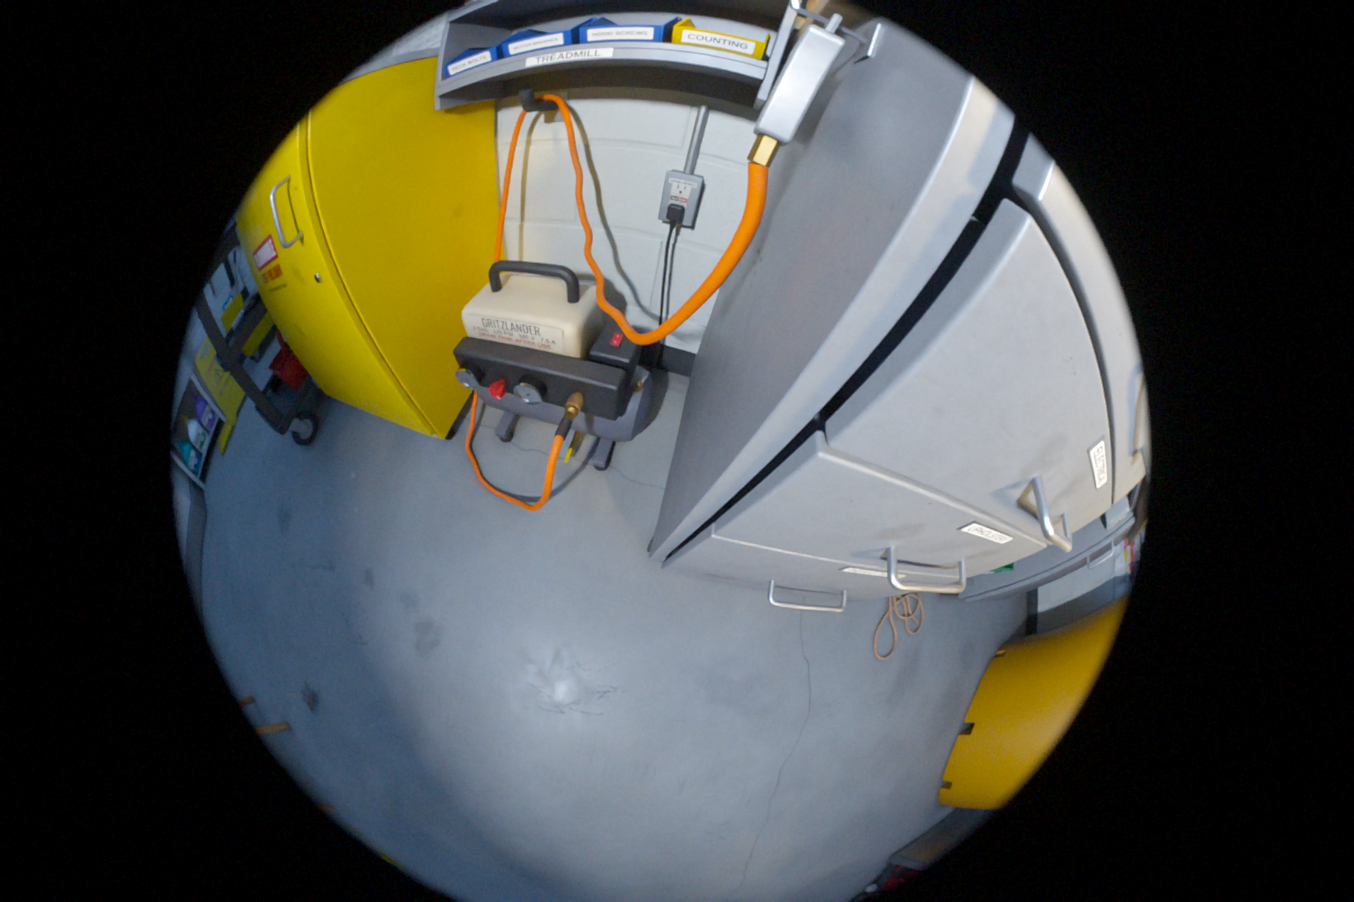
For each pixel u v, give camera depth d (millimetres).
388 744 280
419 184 251
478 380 482
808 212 130
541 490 685
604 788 383
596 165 414
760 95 162
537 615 558
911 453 110
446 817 205
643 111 303
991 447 86
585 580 612
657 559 532
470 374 464
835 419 121
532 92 203
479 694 444
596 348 510
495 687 462
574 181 450
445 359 552
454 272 466
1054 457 65
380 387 431
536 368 461
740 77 184
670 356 856
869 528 189
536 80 215
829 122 90
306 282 184
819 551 256
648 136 352
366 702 321
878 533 194
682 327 759
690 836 316
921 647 612
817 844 253
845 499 160
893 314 78
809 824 316
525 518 649
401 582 511
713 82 224
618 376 475
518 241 589
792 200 164
